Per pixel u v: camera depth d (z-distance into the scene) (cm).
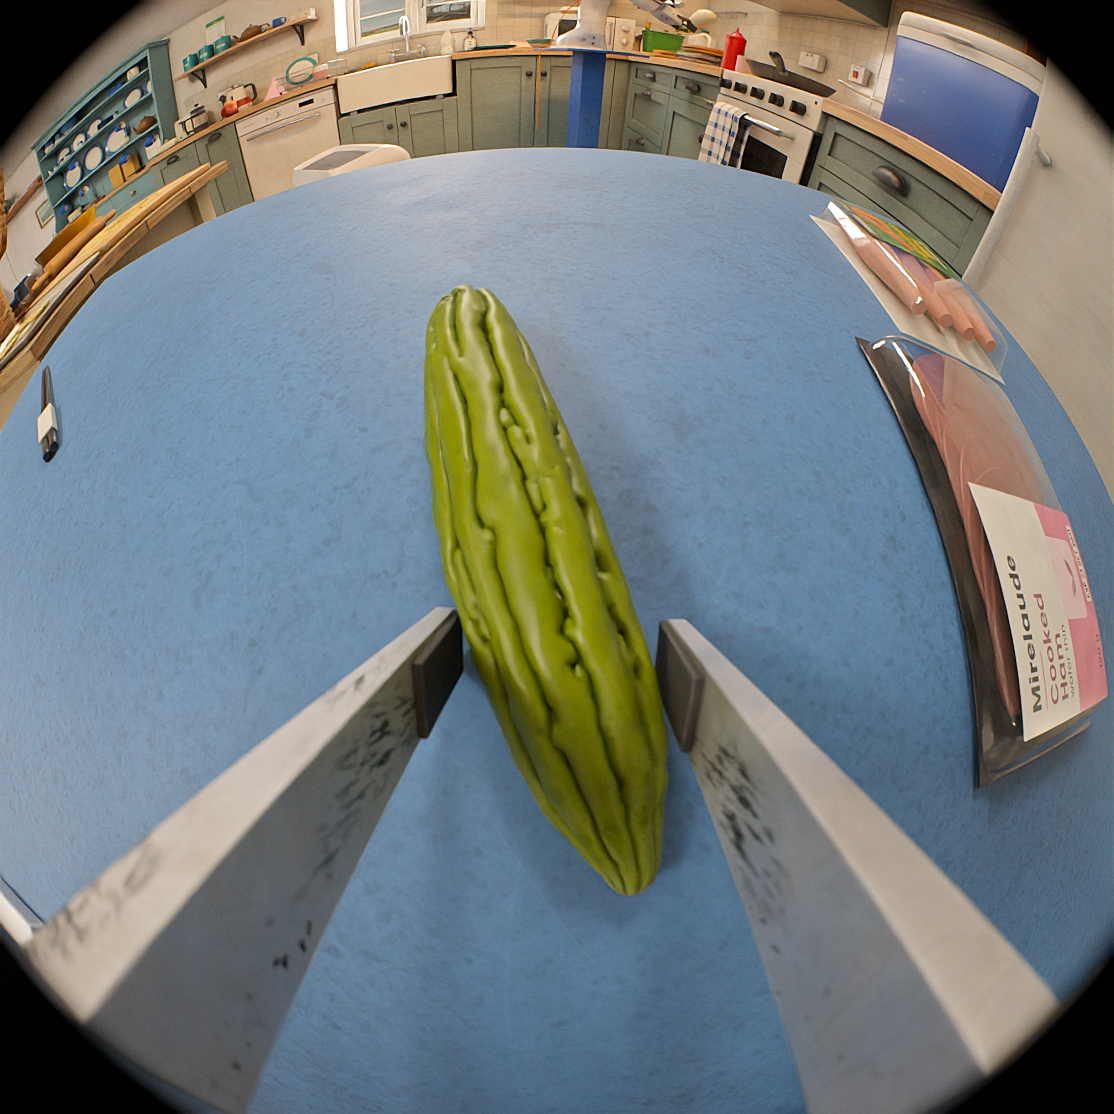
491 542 8.9
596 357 16.6
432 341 12.3
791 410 16.0
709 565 12.7
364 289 18.9
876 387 17.5
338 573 12.1
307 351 16.6
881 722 10.6
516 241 21.3
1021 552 11.2
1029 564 11.0
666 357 16.9
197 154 117.2
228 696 10.1
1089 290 16.5
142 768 8.5
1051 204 15.6
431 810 9.4
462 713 10.6
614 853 7.5
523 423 10.0
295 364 16.2
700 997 6.9
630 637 8.8
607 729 7.8
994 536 11.4
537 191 25.8
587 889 8.6
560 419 11.2
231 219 28.3
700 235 23.4
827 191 65.4
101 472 13.5
